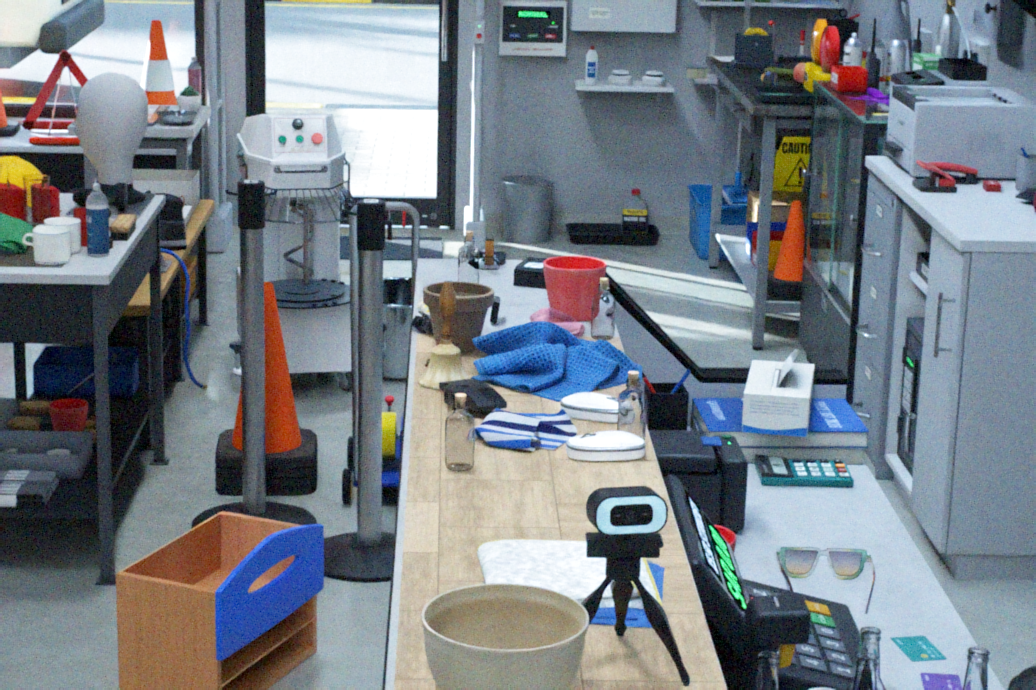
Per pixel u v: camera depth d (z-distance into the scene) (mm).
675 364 3933
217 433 6321
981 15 6383
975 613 5062
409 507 2565
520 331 3209
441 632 2008
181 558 4600
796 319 7877
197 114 7815
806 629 2554
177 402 6627
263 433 5457
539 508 2572
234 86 9134
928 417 5395
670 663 2123
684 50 9152
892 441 5988
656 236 9088
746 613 2594
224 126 8919
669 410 3834
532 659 1892
